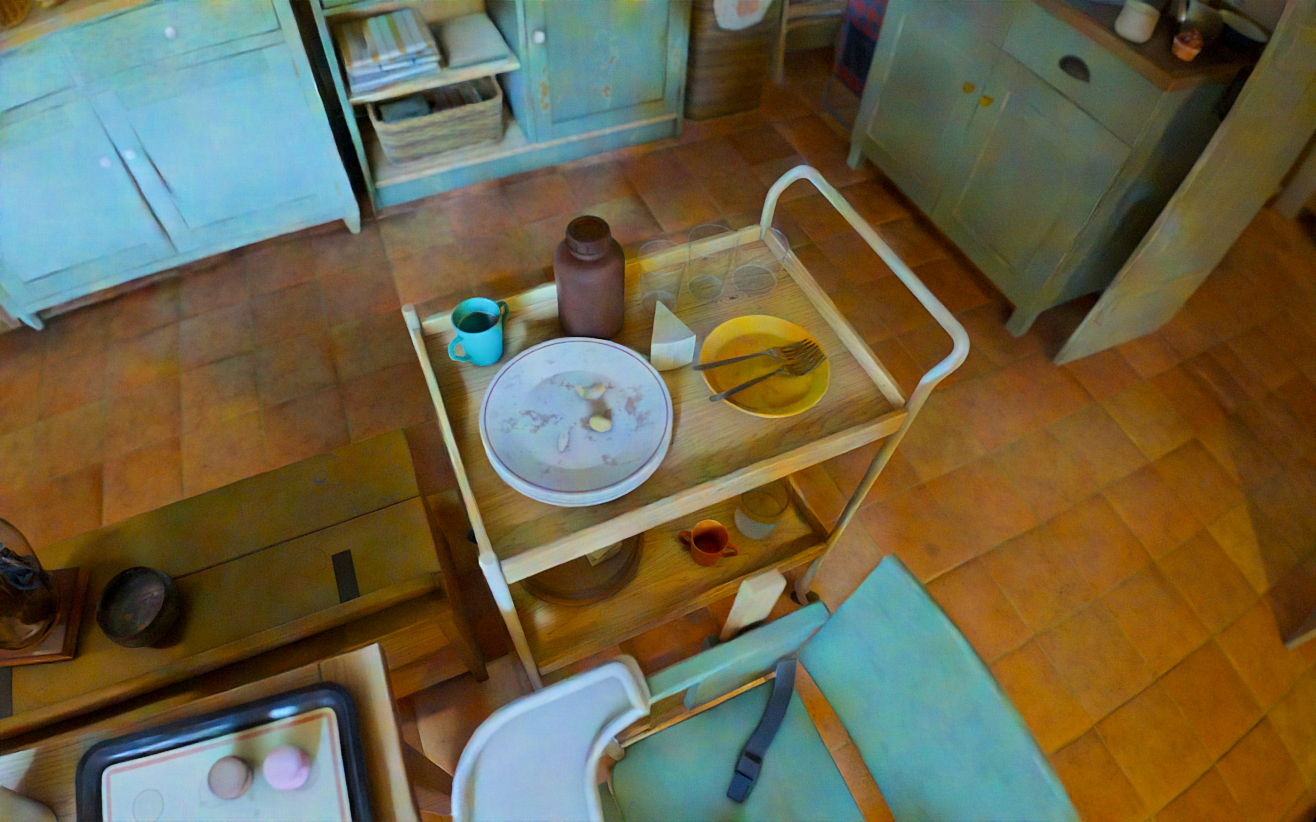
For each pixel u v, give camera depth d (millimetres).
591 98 2312
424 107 2298
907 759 728
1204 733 1364
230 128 1791
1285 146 1437
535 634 1197
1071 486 1739
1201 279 1819
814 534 1321
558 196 2373
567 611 1222
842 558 1615
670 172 2467
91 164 1684
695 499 848
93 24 1432
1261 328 2117
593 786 631
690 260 1122
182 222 1925
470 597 1539
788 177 1069
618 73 2278
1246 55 1441
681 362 981
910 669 678
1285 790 1268
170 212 1885
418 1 2230
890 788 776
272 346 1954
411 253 2195
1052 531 1663
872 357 973
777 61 2766
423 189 2332
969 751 622
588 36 2131
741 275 1104
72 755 649
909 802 743
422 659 1201
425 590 1038
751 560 1287
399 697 1310
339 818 633
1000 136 1822
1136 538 1650
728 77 2525
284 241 2217
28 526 1592
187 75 1629
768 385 967
